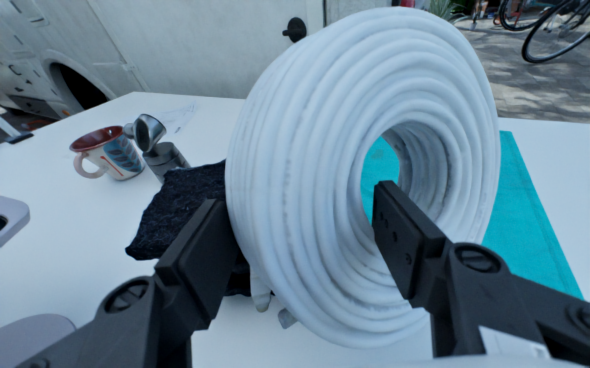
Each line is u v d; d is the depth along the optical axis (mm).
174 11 725
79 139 402
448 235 119
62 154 568
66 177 477
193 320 64
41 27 1156
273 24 610
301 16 565
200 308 68
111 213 368
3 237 175
